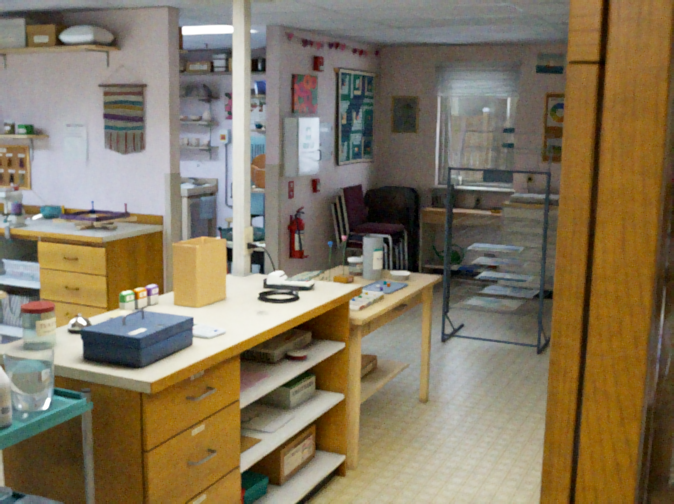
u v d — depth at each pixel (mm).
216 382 2680
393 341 6084
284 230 6981
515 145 8135
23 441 2579
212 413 2674
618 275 474
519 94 8045
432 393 4962
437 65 8288
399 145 8645
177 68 5630
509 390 5034
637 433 483
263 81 6827
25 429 2008
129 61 5666
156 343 2481
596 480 497
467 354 5781
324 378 3764
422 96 8463
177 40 5601
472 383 5157
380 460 3989
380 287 4288
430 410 4676
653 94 452
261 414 3454
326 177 7636
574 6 465
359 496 3608
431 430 4379
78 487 2506
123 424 2390
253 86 9273
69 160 6018
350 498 3588
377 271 4591
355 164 8214
